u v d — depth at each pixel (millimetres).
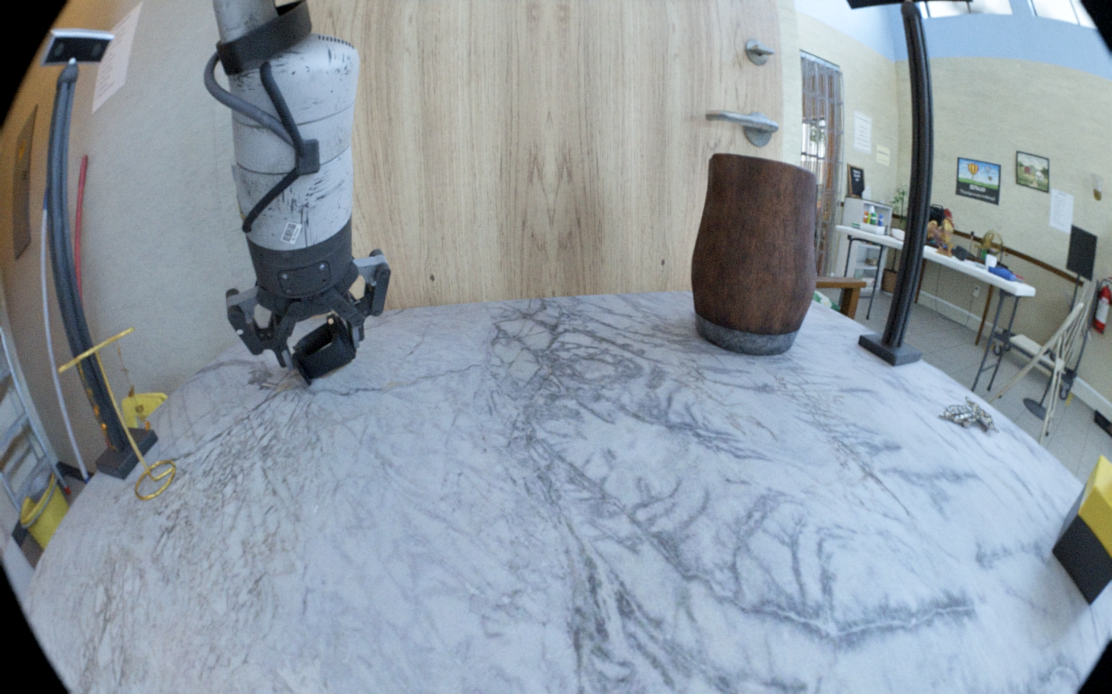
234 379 285
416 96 422
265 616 96
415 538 153
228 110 369
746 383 281
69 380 466
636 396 270
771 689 82
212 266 556
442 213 501
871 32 2285
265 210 143
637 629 115
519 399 268
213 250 544
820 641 94
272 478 175
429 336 379
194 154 445
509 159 490
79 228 319
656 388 279
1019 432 164
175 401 237
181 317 572
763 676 88
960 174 2172
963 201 2233
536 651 107
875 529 137
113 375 546
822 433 215
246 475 173
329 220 176
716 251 308
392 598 122
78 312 100
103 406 126
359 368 312
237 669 67
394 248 504
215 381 279
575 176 519
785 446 208
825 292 3245
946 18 1412
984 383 1476
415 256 517
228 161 408
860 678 73
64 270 80
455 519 166
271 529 141
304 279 191
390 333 389
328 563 132
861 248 3351
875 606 100
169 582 86
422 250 515
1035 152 1133
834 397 254
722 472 193
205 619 80
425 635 109
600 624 118
